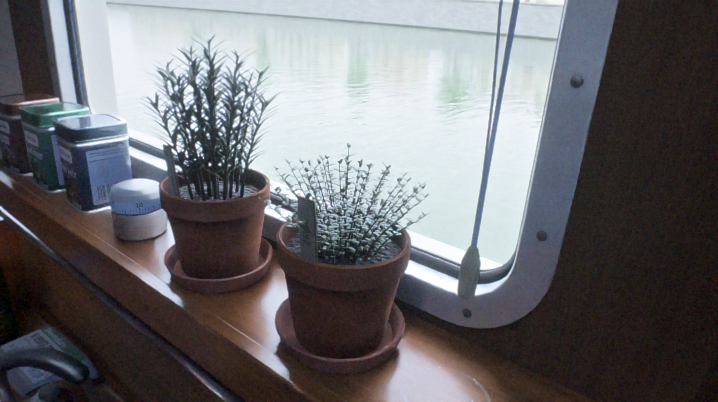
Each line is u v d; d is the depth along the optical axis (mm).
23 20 878
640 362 346
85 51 866
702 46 277
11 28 924
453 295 429
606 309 352
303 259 354
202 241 464
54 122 621
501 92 296
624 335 348
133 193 558
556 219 354
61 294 890
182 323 451
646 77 299
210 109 437
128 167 658
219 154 455
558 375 390
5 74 1009
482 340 427
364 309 372
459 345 430
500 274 423
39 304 1006
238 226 468
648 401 349
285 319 435
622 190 324
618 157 321
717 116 281
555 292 373
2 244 959
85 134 602
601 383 368
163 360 674
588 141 330
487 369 403
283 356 403
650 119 303
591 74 314
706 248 302
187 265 488
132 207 558
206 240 464
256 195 467
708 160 289
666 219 312
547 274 369
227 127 433
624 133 315
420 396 370
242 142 458
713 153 287
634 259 331
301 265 355
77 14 827
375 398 366
